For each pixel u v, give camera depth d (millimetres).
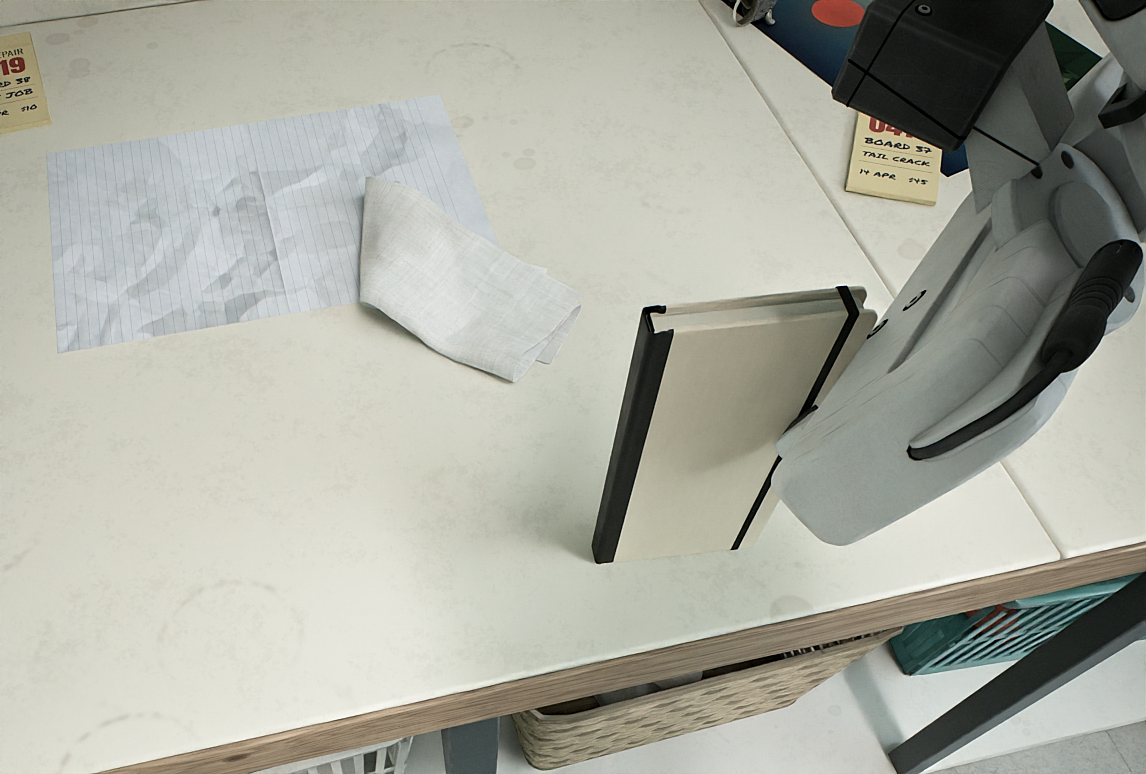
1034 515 417
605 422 444
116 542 414
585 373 459
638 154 538
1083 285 188
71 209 518
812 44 587
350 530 416
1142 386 452
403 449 437
